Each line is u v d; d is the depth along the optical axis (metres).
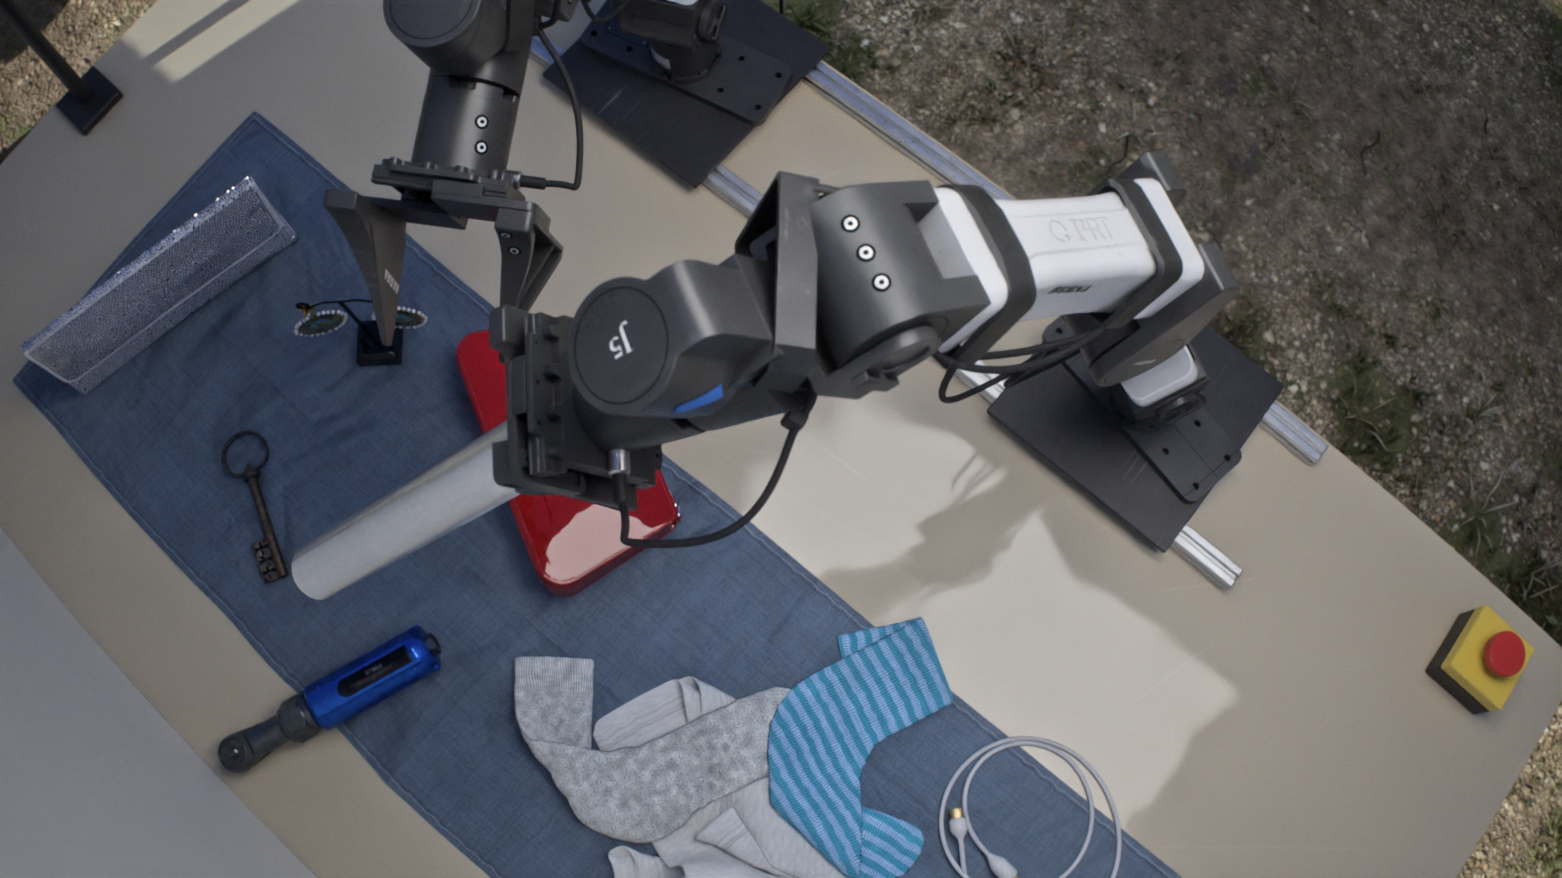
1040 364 0.650
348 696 1.055
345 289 1.199
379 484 1.146
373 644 1.110
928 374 1.164
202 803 0.984
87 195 1.239
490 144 0.741
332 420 1.164
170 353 1.187
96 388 1.180
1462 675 1.025
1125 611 1.103
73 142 1.257
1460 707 1.069
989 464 1.141
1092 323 0.690
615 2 1.071
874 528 1.128
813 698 1.081
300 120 1.251
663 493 1.109
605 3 1.235
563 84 1.222
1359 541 1.113
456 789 1.075
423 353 1.180
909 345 0.555
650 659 1.102
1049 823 1.056
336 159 1.238
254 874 0.938
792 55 1.224
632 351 0.534
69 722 0.886
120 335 1.132
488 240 1.209
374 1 1.287
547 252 0.783
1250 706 1.077
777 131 1.232
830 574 1.118
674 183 1.220
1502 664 1.001
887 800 1.065
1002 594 1.110
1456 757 1.057
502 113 0.745
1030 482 1.135
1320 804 1.052
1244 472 1.133
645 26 1.096
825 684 1.087
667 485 1.141
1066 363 1.126
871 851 1.042
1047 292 0.625
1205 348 1.137
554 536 1.079
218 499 1.147
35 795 0.726
